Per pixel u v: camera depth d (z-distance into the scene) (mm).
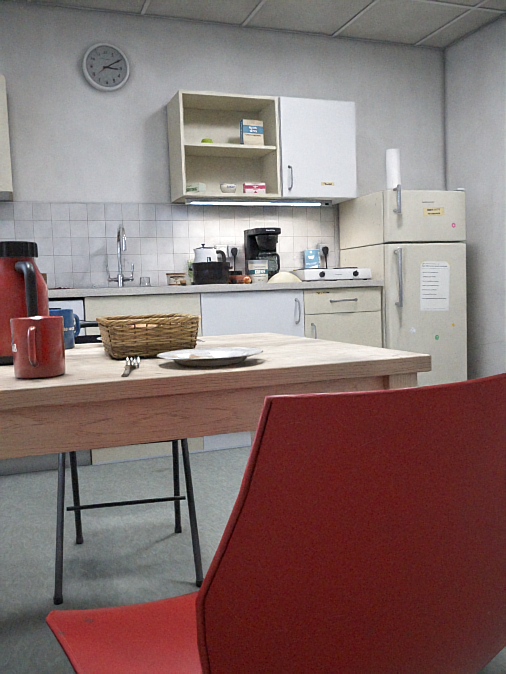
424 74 4478
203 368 1082
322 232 4274
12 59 3566
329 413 464
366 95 4333
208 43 3940
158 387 995
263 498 462
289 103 3804
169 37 3856
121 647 758
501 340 4162
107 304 3256
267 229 3824
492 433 549
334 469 475
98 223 3772
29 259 1269
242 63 4022
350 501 486
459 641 582
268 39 4071
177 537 2321
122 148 3801
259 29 4046
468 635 589
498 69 4041
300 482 468
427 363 1163
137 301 3308
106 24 3726
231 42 3989
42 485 3018
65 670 1522
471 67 4271
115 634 786
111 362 1229
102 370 1104
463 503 547
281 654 488
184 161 3629
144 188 3861
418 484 512
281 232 4173
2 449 960
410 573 528
